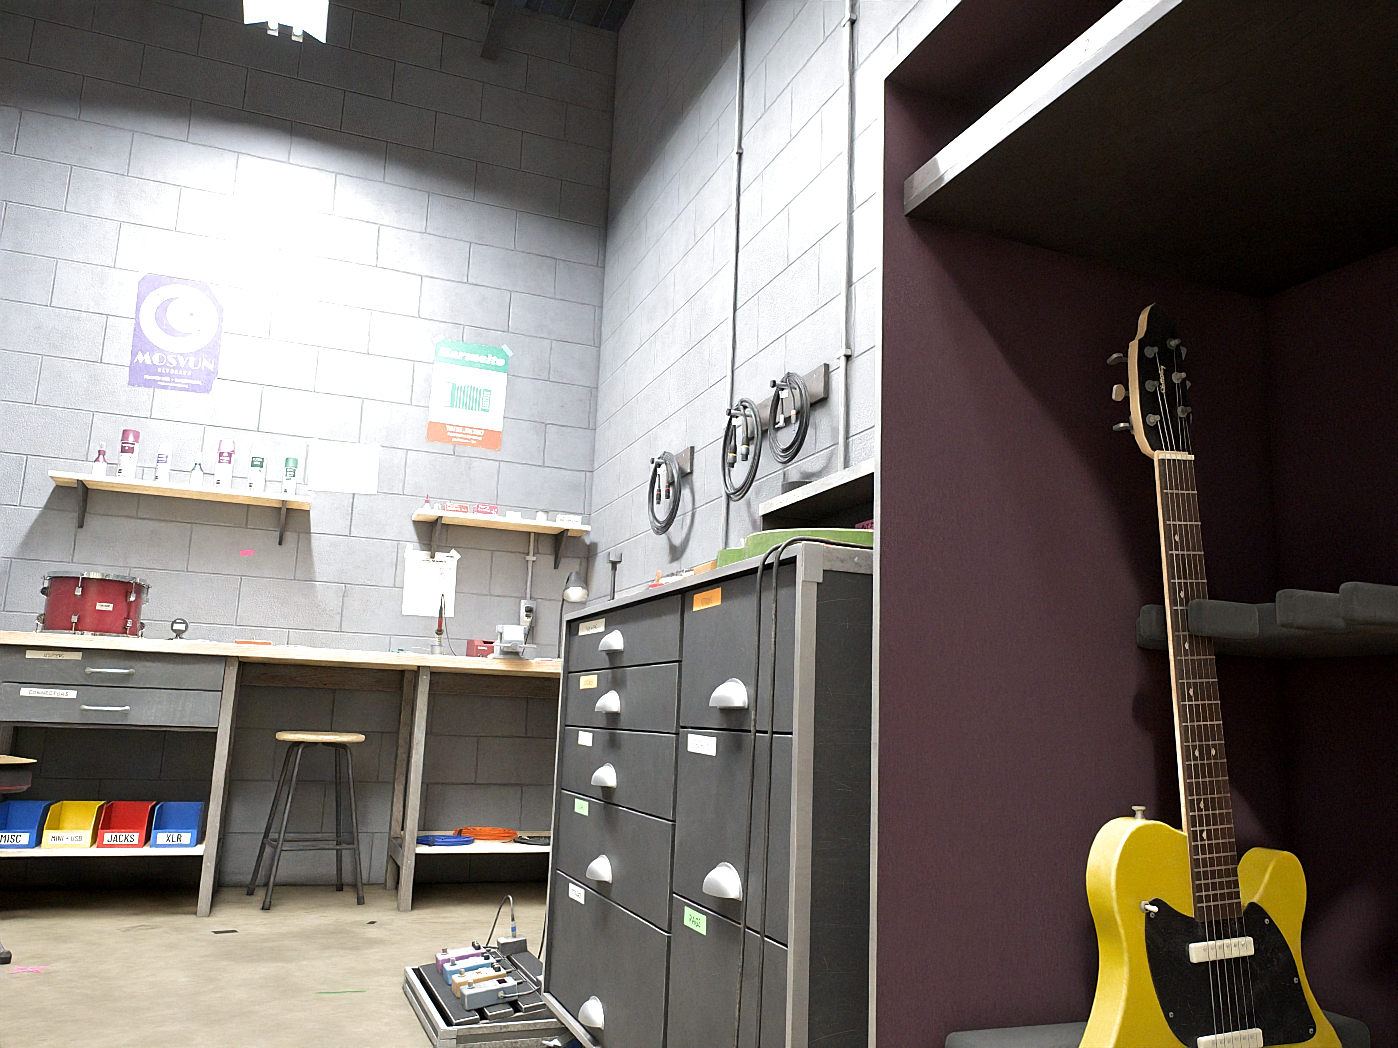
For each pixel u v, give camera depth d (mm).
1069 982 1219
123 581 3806
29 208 4347
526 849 4053
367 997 2701
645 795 1753
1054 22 1200
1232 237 1320
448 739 4629
